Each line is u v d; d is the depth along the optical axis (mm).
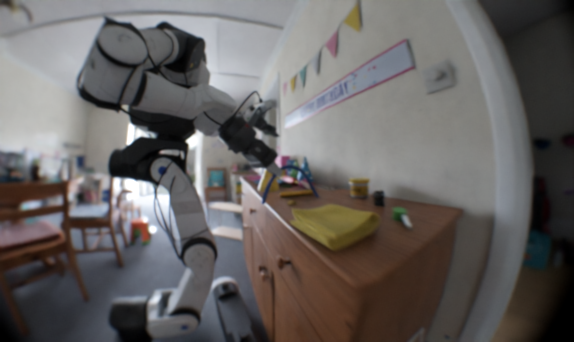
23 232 304
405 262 147
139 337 289
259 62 2074
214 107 341
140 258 1036
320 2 906
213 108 372
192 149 9853
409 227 226
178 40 317
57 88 1567
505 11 503
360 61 635
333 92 832
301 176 904
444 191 316
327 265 176
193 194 499
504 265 125
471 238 222
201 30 1390
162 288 769
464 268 213
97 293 513
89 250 714
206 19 1254
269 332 470
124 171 414
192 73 487
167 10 1055
